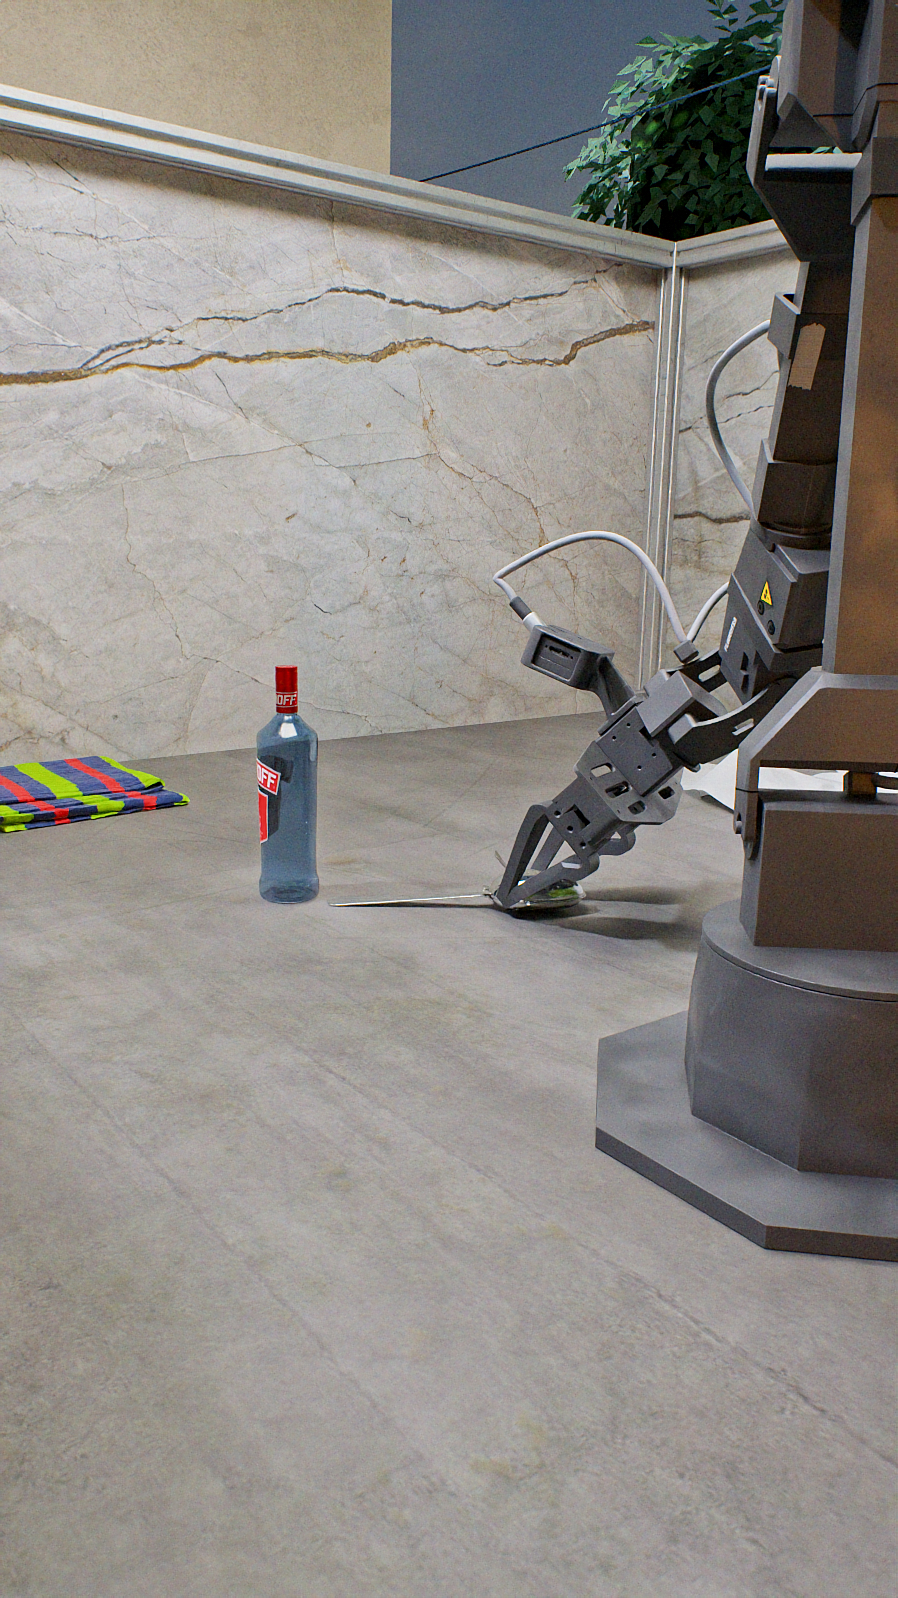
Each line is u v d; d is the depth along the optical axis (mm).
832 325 541
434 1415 331
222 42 1500
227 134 1526
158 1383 341
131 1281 387
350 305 1285
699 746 684
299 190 1214
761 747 460
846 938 470
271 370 1244
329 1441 321
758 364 1470
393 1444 320
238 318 1211
